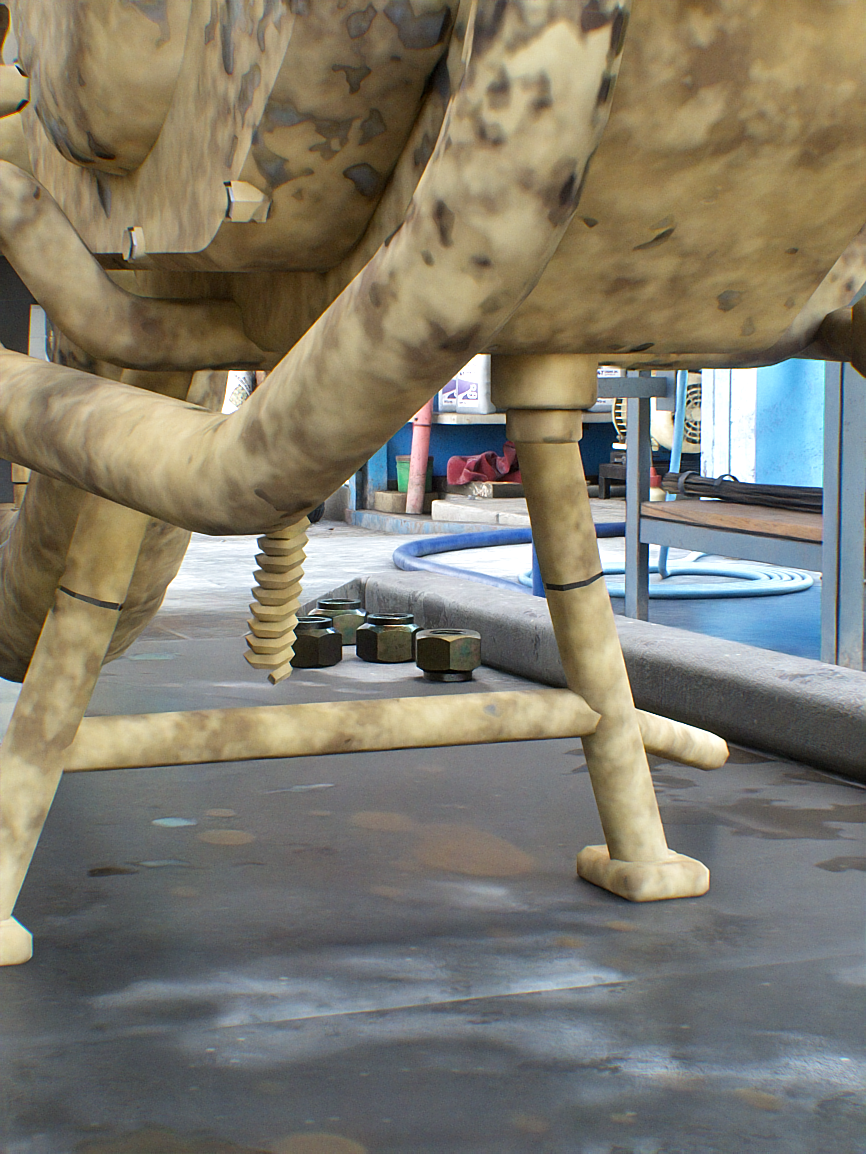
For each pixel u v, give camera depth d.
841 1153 0.667
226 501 0.628
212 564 4.709
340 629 1.746
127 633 1.243
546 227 0.525
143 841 1.075
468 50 0.517
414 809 1.148
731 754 1.300
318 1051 0.762
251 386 7.018
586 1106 0.708
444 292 0.535
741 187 0.628
